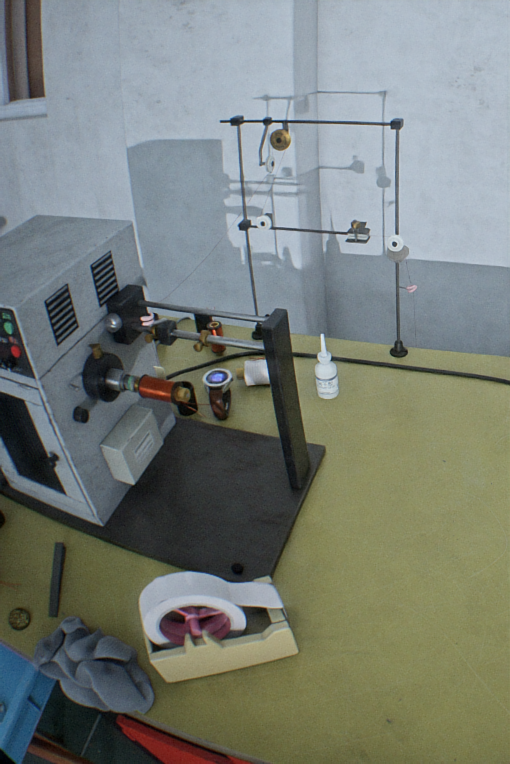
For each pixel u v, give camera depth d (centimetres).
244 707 44.0
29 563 52.4
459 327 167.6
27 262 54.9
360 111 144.2
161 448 75.5
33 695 49.3
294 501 70.5
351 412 89.6
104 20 136.5
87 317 58.9
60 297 53.7
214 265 148.2
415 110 143.0
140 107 131.0
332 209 156.0
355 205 155.0
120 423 65.2
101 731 83.2
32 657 40.7
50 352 52.1
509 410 92.6
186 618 46.0
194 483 70.6
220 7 119.4
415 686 49.6
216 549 61.4
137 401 70.4
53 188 161.0
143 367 72.0
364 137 147.0
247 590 49.7
